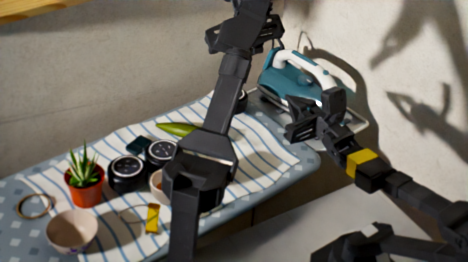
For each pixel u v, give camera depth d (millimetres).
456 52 1416
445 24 1419
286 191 2073
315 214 1467
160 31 1532
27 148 1396
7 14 1037
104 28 1407
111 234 1198
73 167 1227
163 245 1191
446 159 1521
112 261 1141
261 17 1046
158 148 1345
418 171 1602
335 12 1675
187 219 916
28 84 1326
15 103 1323
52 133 1430
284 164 1438
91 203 1243
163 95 1637
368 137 1709
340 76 1728
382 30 1567
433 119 1520
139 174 1274
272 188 1368
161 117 1541
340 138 1218
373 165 1162
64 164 1354
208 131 976
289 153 1474
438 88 1483
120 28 1440
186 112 1571
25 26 1261
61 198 1265
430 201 1065
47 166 1343
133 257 1153
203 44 1660
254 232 1397
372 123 1683
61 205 1248
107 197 1284
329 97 1202
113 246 1173
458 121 1464
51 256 1134
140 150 1410
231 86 1007
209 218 1267
